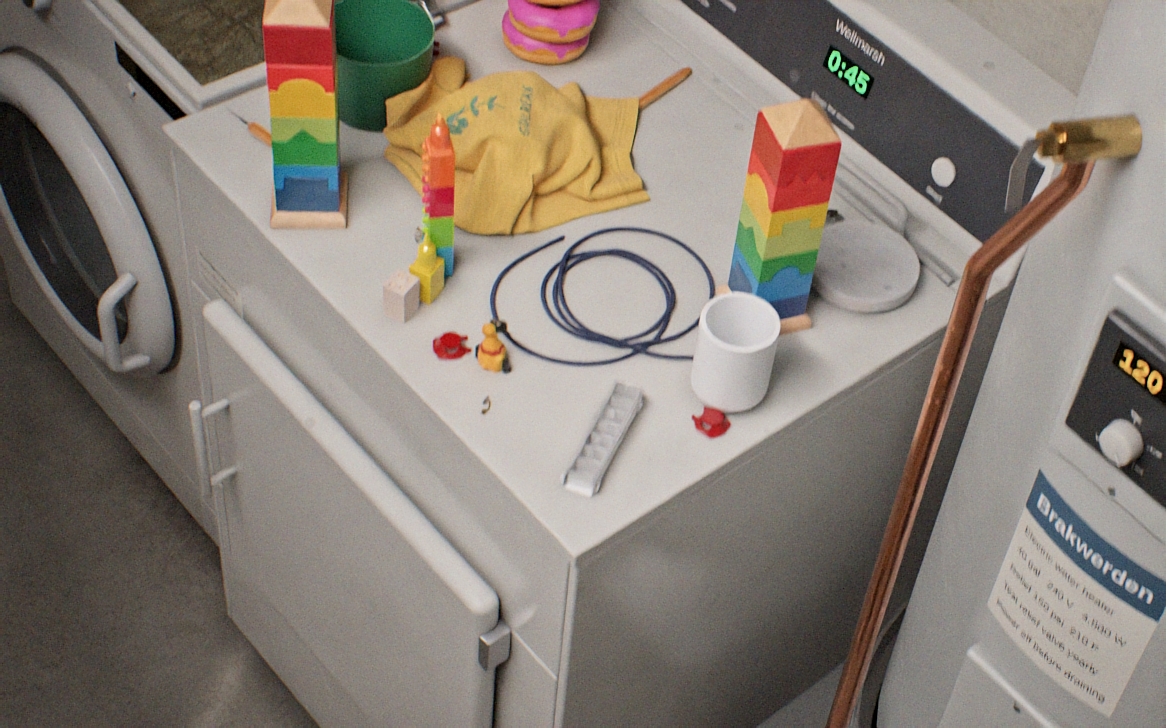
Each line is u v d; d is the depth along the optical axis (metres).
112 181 2.202
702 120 2.050
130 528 2.636
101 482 2.682
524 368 1.756
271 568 2.181
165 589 2.576
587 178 1.917
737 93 2.093
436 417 1.707
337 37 1.955
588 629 1.729
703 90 2.086
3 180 2.475
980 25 1.989
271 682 2.503
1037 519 1.560
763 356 1.700
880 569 1.635
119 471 2.700
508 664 1.853
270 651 2.462
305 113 1.737
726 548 1.844
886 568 1.630
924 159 1.973
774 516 1.881
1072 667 1.606
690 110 2.058
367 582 1.953
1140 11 1.294
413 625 1.906
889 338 1.863
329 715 2.389
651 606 1.800
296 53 1.686
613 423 1.724
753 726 2.243
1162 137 1.282
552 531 1.631
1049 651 1.618
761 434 1.748
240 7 2.050
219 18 2.032
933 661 1.818
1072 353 1.451
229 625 2.553
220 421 2.082
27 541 2.593
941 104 1.940
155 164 2.125
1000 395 1.604
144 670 2.485
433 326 1.774
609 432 1.710
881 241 1.938
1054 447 1.479
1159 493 1.389
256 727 2.454
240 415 2.021
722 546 1.834
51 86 2.228
